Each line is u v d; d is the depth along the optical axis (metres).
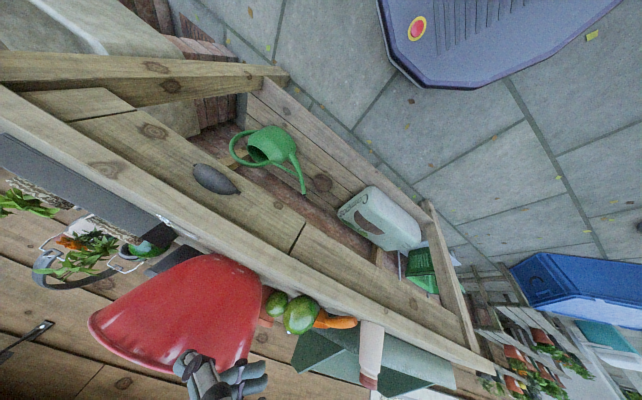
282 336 0.624
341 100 0.747
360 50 0.589
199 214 0.206
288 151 0.713
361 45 0.577
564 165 0.629
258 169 0.996
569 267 0.905
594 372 1.355
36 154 0.191
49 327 0.350
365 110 0.746
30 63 0.187
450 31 0.347
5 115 0.143
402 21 0.360
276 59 0.701
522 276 1.126
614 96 0.454
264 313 0.447
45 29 0.493
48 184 0.187
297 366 0.475
